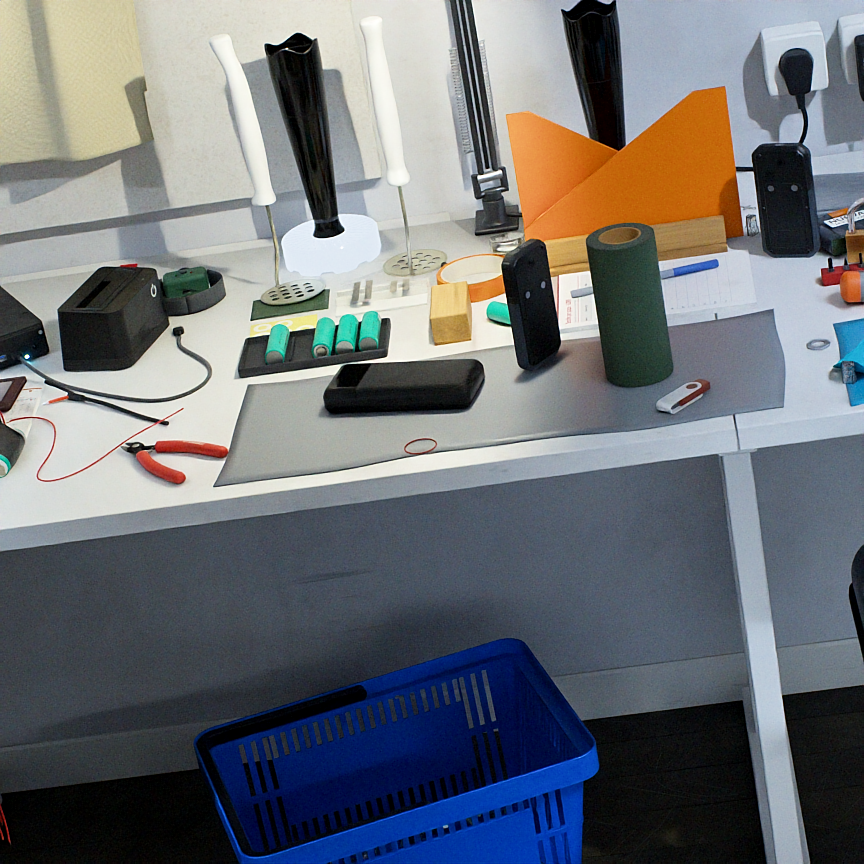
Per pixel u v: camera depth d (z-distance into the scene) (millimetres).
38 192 3031
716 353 2541
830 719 3251
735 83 2966
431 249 2933
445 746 3156
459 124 2923
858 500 3200
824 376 2455
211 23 2933
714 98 2723
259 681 3347
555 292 2759
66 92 2906
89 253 3088
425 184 3034
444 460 2431
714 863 3016
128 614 3309
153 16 2931
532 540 3241
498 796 2868
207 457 2528
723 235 2780
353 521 3238
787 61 2890
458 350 2662
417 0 2935
